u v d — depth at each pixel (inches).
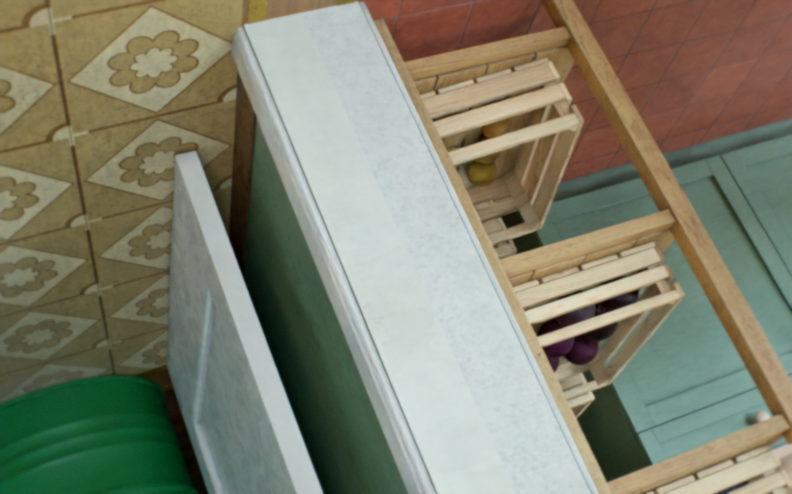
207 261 76.20
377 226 63.15
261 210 78.26
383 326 60.12
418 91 74.79
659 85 99.87
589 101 97.15
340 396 70.52
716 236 108.60
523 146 86.84
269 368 71.33
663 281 70.88
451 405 58.53
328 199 63.47
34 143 70.79
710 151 115.93
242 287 73.84
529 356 60.92
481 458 57.35
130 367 108.99
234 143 79.88
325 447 79.34
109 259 88.16
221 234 75.52
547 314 68.02
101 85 68.33
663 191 70.87
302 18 69.71
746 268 107.34
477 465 57.12
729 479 64.59
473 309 61.59
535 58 77.15
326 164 64.62
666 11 88.29
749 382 100.76
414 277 61.94
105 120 71.69
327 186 63.89
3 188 73.78
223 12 66.84
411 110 67.81
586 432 105.97
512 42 75.25
